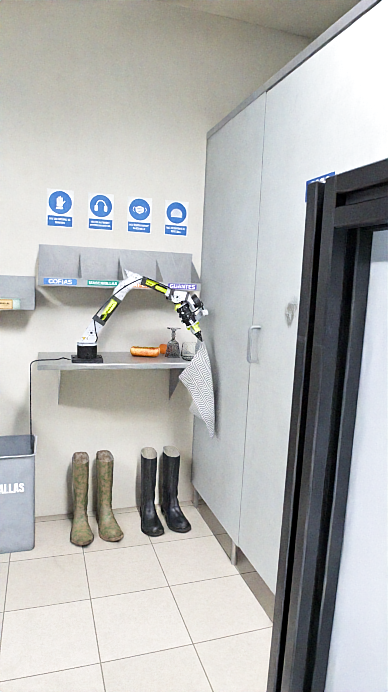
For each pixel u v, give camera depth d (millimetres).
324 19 2315
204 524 2417
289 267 1591
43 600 1774
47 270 2249
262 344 1789
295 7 2226
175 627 1669
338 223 334
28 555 2063
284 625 414
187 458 2638
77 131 2202
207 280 2391
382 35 1134
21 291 2225
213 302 2306
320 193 362
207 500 2385
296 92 1538
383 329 346
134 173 2316
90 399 2411
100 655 1521
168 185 2379
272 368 1710
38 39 2088
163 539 2256
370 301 359
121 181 2302
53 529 2293
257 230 1830
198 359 2188
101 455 2416
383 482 345
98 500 2352
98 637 1601
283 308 1631
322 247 354
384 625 341
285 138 1613
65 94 2161
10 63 2067
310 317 375
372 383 357
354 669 373
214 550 2181
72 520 2391
